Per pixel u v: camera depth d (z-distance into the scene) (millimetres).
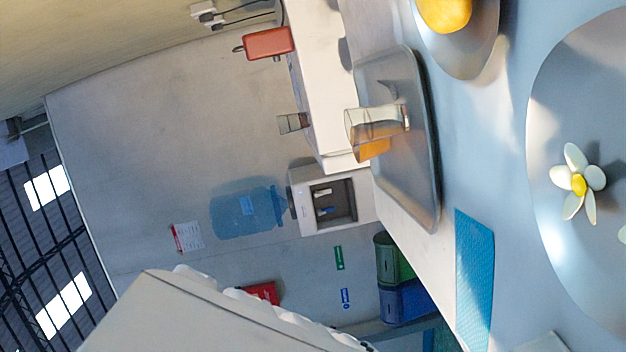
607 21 135
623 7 124
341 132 1053
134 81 2182
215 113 2261
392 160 709
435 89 424
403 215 722
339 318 2837
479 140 347
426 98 449
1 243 10464
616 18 130
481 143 344
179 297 59
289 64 1355
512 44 234
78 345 13207
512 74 249
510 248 324
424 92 446
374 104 736
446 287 540
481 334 417
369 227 2535
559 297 242
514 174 291
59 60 1285
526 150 239
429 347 2954
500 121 293
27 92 1742
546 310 264
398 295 2423
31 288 11459
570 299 226
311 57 972
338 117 1036
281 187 2439
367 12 593
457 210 445
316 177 2046
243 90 2203
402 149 627
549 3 179
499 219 339
